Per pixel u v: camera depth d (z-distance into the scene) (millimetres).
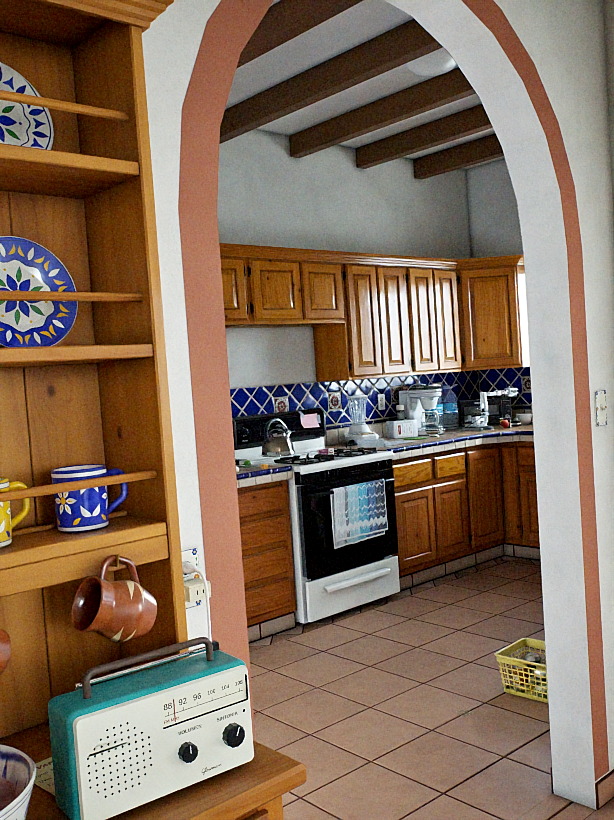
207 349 1586
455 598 4963
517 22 2309
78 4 1179
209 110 1595
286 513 4555
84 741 991
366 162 5738
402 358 5640
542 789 2698
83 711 1002
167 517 1284
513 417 6527
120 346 1233
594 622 2560
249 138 5173
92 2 1188
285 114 4503
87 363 1388
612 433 2650
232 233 5076
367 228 5887
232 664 1130
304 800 2736
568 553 2555
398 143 5509
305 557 4543
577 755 2591
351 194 5781
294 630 4556
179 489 1541
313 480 4570
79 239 1388
